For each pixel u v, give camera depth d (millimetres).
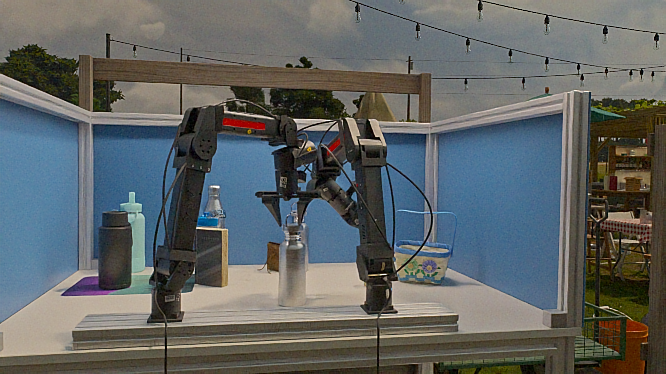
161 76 2231
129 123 1888
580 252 1252
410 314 1200
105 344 1062
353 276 1832
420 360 1193
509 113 1531
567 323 1252
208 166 1171
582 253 1253
